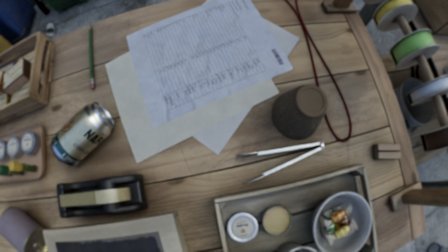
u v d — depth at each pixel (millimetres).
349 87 387
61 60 390
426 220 1057
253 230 310
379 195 339
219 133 359
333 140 361
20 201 313
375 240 282
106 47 397
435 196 244
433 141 231
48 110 362
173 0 427
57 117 359
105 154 346
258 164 350
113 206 277
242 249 310
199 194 336
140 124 359
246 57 393
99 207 298
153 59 388
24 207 310
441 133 217
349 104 379
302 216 324
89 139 300
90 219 317
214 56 391
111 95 372
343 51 407
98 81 379
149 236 234
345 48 409
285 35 408
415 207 332
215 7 421
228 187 340
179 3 425
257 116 368
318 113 291
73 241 225
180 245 234
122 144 351
